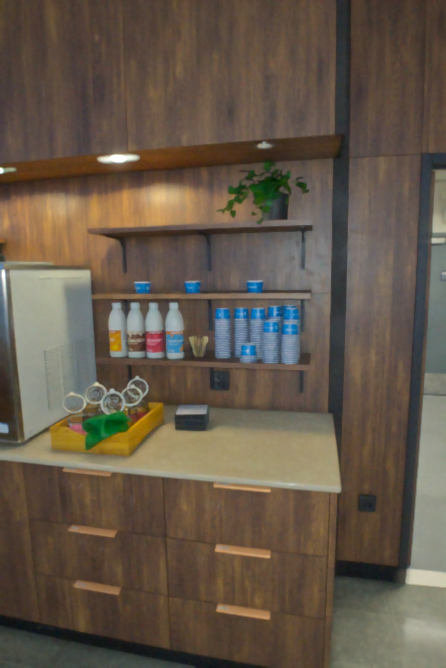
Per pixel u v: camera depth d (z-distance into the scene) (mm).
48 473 1673
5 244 2393
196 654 1726
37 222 2328
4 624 1940
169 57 1689
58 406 2019
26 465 1691
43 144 1865
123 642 1800
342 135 1613
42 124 1851
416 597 2087
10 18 1809
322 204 1991
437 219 5105
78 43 1761
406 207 1913
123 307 2292
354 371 2077
